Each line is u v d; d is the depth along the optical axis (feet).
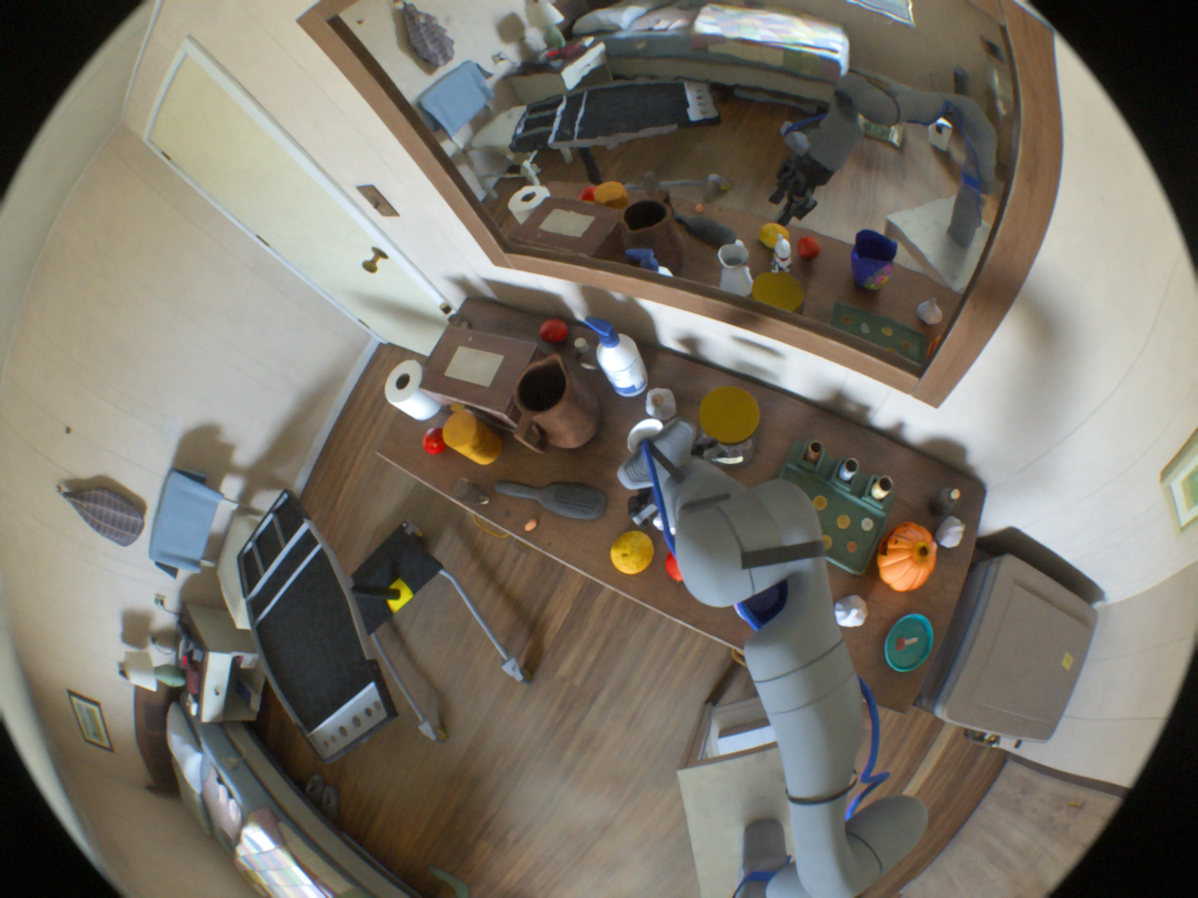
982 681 1.974
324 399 7.279
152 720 4.076
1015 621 1.996
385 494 6.778
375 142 1.978
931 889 1.517
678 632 4.995
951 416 1.880
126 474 3.935
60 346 1.957
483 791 4.959
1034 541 2.164
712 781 2.416
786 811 2.165
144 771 3.224
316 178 2.524
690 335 2.769
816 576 0.886
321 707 3.391
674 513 1.345
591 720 4.941
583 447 3.029
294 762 5.885
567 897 4.054
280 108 1.668
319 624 3.647
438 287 3.984
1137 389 0.427
